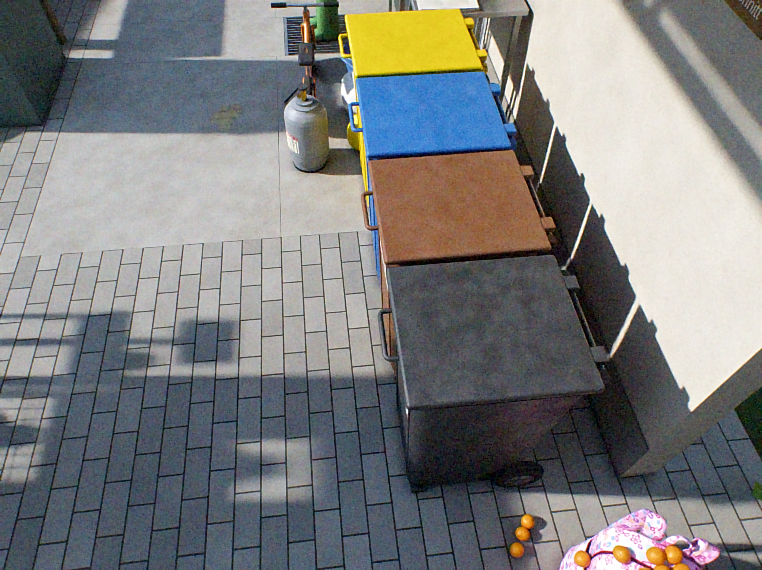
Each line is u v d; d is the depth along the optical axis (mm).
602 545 1829
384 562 2101
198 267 2892
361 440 2370
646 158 1915
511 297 1701
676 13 1704
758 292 1470
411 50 2459
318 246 2983
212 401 2465
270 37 4128
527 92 2925
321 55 4005
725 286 1588
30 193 3182
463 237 1838
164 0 4403
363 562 2100
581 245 2452
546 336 1623
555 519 2197
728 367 1605
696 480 2292
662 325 1903
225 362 2576
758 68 1412
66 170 3293
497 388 1526
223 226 3057
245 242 2993
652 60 1839
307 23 3498
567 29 2419
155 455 2324
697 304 1714
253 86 3785
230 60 3955
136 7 4338
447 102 2250
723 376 1629
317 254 2951
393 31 2544
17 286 2810
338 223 3080
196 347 2620
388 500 2230
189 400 2466
